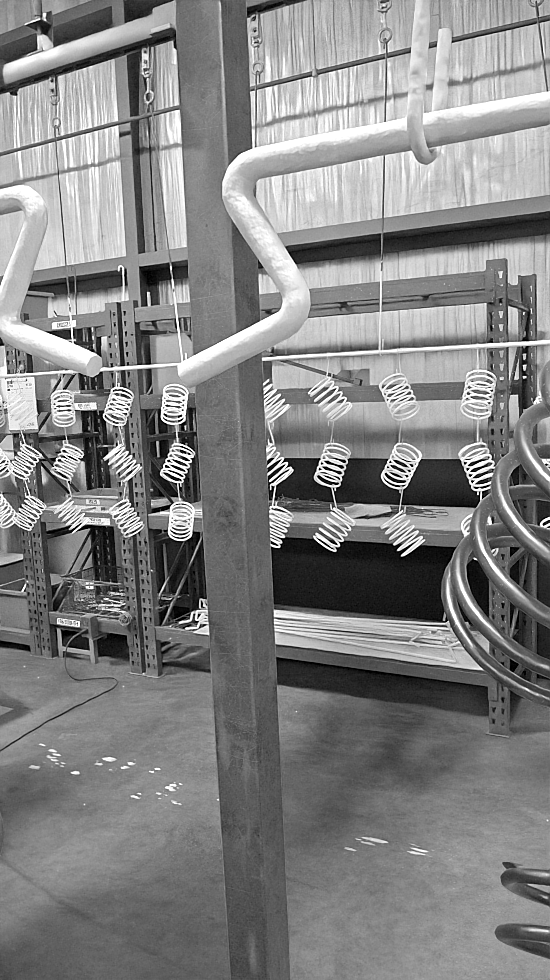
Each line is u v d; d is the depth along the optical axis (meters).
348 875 2.419
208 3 1.050
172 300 4.884
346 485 4.197
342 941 2.125
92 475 5.385
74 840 2.672
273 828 1.239
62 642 4.855
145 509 4.068
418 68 0.243
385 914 2.228
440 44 0.261
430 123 0.251
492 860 2.459
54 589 4.821
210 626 1.193
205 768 3.158
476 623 0.254
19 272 0.345
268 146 0.280
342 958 2.059
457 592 0.264
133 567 4.161
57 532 4.602
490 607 3.273
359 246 4.248
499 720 3.322
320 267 4.383
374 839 2.608
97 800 2.936
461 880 2.366
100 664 4.432
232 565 1.158
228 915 1.258
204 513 1.169
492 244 3.922
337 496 4.238
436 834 2.620
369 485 4.134
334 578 4.366
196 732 3.498
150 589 4.127
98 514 4.229
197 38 1.065
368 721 3.536
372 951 2.081
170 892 2.370
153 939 2.162
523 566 3.680
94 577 5.072
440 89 0.262
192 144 1.092
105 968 2.054
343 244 4.284
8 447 4.679
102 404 4.110
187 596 4.768
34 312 4.655
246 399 1.133
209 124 1.075
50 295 4.725
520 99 0.238
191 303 1.129
